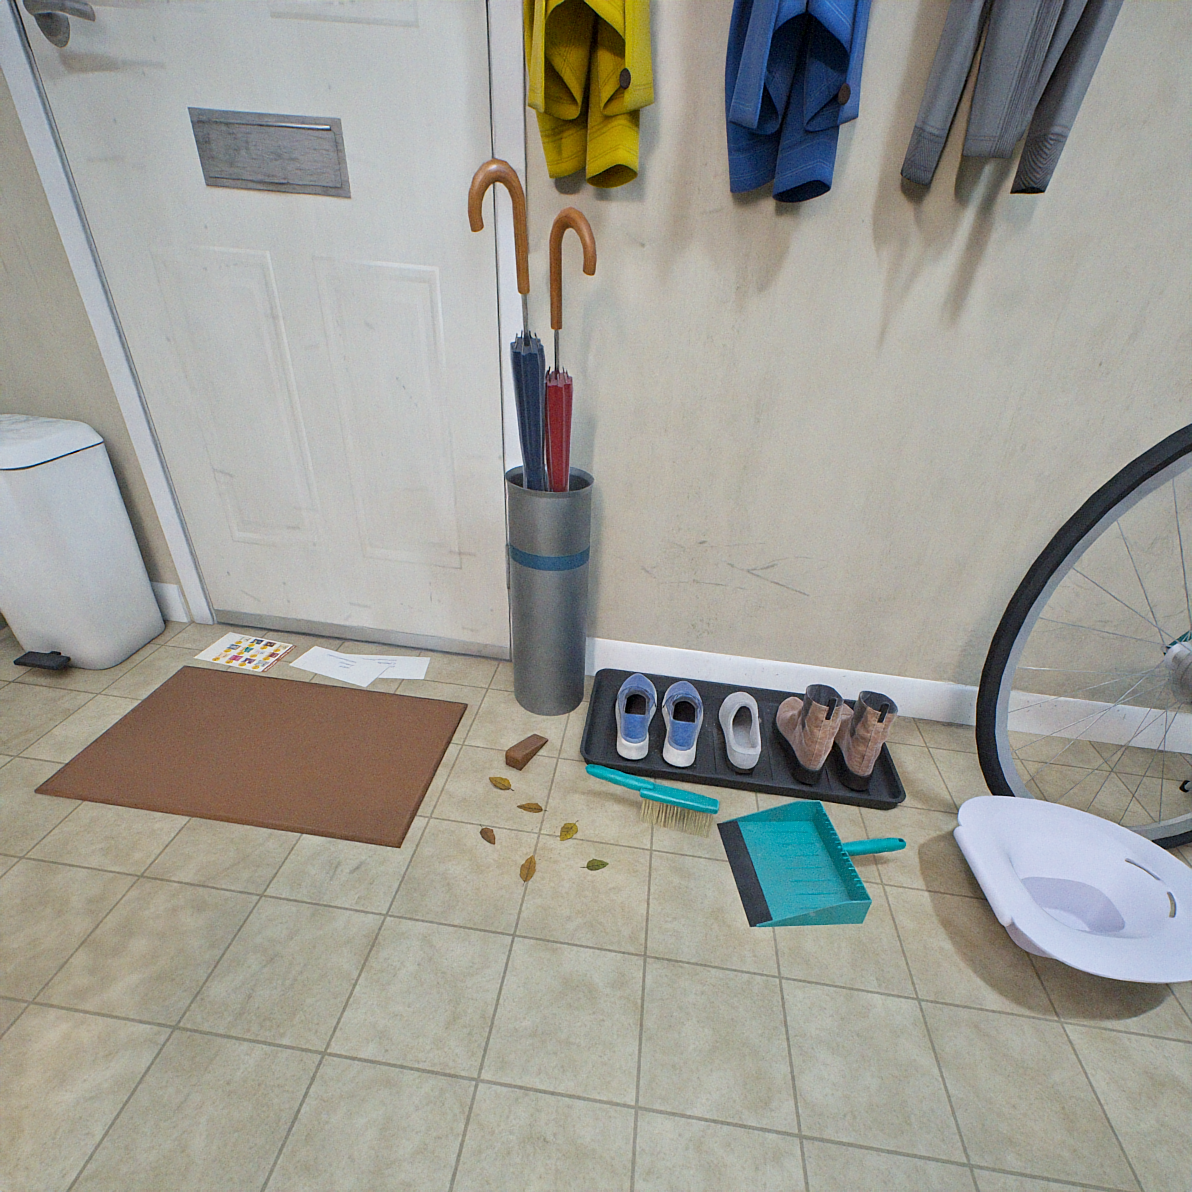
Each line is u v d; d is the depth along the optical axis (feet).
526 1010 2.920
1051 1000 3.145
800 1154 2.528
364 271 3.843
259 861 3.485
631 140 3.123
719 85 3.203
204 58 3.397
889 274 3.538
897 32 3.024
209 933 3.119
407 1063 2.699
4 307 4.232
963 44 2.791
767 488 4.255
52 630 4.600
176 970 2.957
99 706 4.452
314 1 3.214
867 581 4.520
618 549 4.623
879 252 3.490
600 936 3.257
